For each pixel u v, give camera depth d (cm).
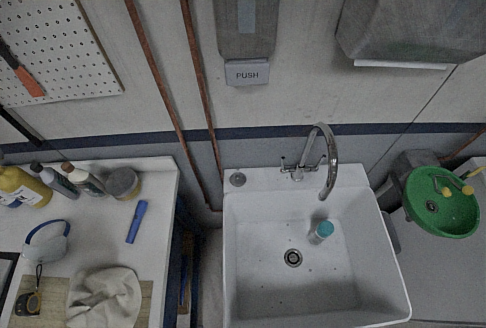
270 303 88.0
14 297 57.4
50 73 44.8
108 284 57.9
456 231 69.3
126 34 41.5
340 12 39.9
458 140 78.3
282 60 49.0
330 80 54.1
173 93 55.5
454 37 31.5
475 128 71.9
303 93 57.5
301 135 72.7
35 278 60.9
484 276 70.0
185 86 53.9
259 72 40.8
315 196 87.5
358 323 61.8
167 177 81.7
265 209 95.6
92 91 50.4
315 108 62.4
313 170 80.7
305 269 95.1
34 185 69.3
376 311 74.0
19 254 64.8
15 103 51.2
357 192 86.6
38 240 68.0
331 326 62.4
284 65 50.1
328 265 95.8
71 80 47.1
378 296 75.0
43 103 54.2
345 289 90.0
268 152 80.4
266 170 87.5
